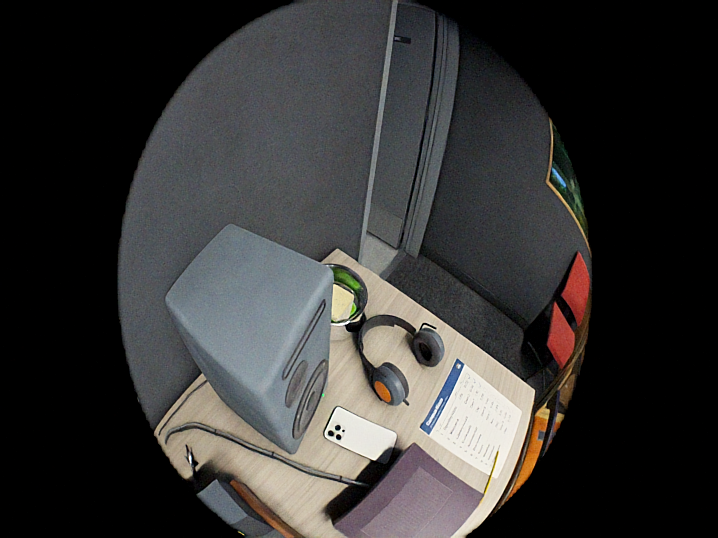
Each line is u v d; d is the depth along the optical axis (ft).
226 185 1.236
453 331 2.138
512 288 5.435
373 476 1.285
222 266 0.959
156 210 0.812
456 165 5.136
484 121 4.060
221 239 1.072
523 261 4.906
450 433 1.501
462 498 0.944
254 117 1.160
